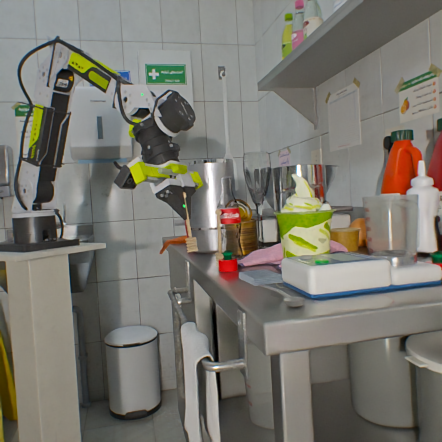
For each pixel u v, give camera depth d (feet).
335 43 3.858
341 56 4.236
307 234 2.089
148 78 6.840
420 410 3.086
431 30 3.370
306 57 4.205
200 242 3.361
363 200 4.487
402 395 3.326
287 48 5.151
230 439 2.854
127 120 2.606
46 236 3.442
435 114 3.386
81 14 6.946
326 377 3.652
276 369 1.550
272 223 3.595
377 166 4.202
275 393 1.579
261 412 3.188
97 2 6.999
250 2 7.596
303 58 4.231
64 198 6.949
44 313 3.185
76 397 3.390
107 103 6.673
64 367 3.310
